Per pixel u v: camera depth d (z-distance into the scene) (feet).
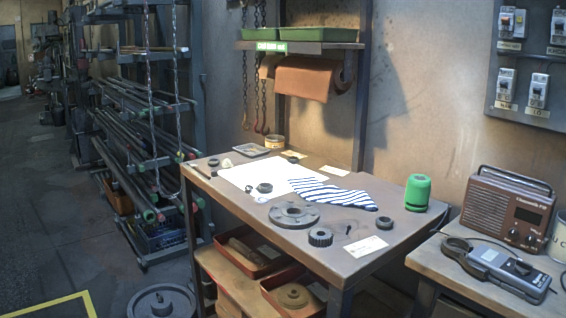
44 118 16.967
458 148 2.743
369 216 2.654
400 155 3.244
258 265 3.800
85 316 4.846
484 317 2.254
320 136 4.095
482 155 2.575
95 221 7.764
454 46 2.596
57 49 22.772
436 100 2.833
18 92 30.648
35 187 9.409
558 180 2.096
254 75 4.622
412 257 2.114
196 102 5.852
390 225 2.427
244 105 5.299
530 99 2.046
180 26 6.722
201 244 6.891
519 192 2.068
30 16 27.240
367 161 3.591
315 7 3.752
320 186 3.157
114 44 11.721
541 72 2.031
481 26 2.374
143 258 6.115
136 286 5.693
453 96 2.696
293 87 3.415
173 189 6.818
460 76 2.610
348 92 3.626
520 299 1.631
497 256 1.881
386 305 3.200
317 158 3.933
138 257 6.530
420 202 2.643
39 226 7.324
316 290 3.441
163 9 7.008
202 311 4.458
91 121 10.824
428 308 2.153
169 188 6.942
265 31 3.416
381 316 3.058
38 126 16.742
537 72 2.054
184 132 7.445
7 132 15.622
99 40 14.104
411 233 2.395
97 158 11.376
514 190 2.100
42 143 13.769
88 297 5.277
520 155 2.315
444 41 2.658
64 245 6.693
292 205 2.729
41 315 4.701
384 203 2.861
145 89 7.377
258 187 3.050
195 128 6.220
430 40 2.760
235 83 5.395
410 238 2.384
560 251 1.874
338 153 3.910
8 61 36.814
